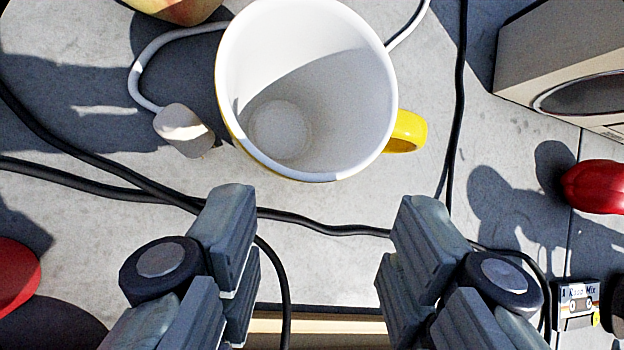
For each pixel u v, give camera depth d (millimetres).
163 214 179
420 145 141
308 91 185
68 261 162
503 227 297
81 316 164
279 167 101
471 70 282
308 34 130
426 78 260
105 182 168
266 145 198
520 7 310
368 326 218
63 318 161
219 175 192
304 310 214
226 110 94
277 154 200
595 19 207
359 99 147
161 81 180
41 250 157
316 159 181
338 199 225
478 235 283
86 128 165
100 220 167
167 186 180
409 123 130
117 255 170
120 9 172
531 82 253
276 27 119
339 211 226
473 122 282
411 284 68
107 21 170
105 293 168
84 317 164
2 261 134
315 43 137
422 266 63
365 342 217
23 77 155
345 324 210
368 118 139
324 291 220
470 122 281
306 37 132
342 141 164
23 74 155
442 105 267
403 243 76
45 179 154
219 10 193
